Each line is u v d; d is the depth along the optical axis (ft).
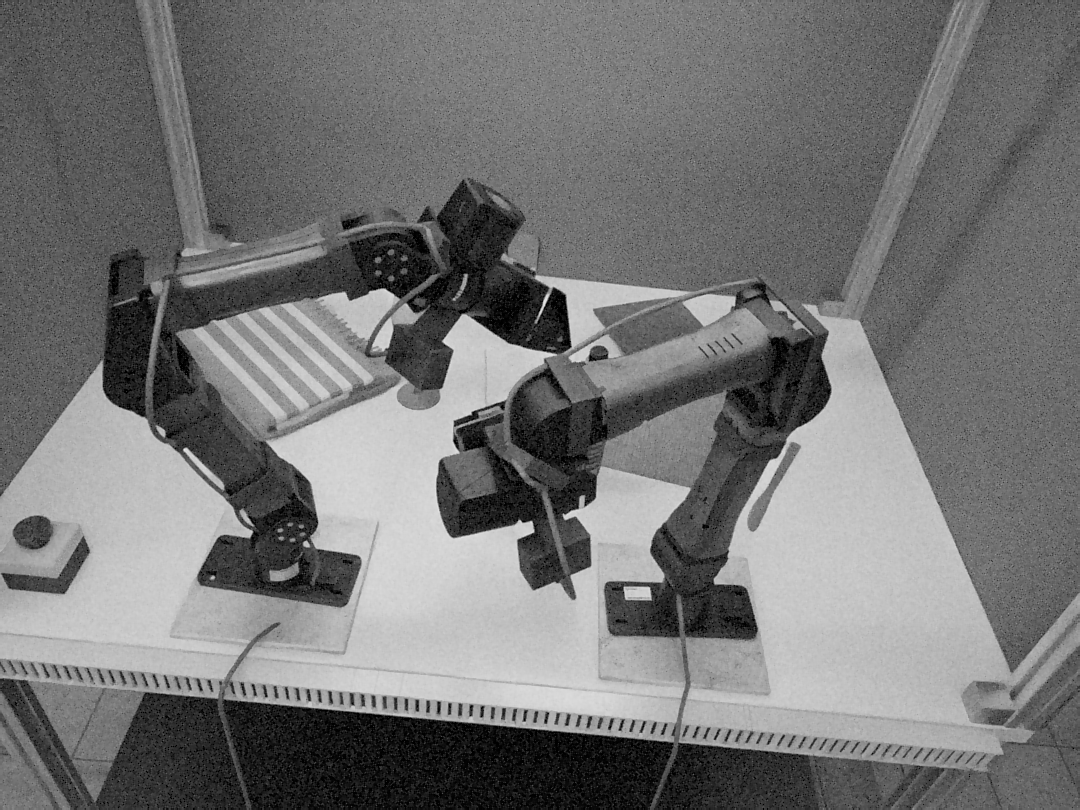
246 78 4.701
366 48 4.563
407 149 4.924
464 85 4.666
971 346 4.002
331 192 5.125
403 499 3.839
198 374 2.702
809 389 2.565
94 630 3.182
